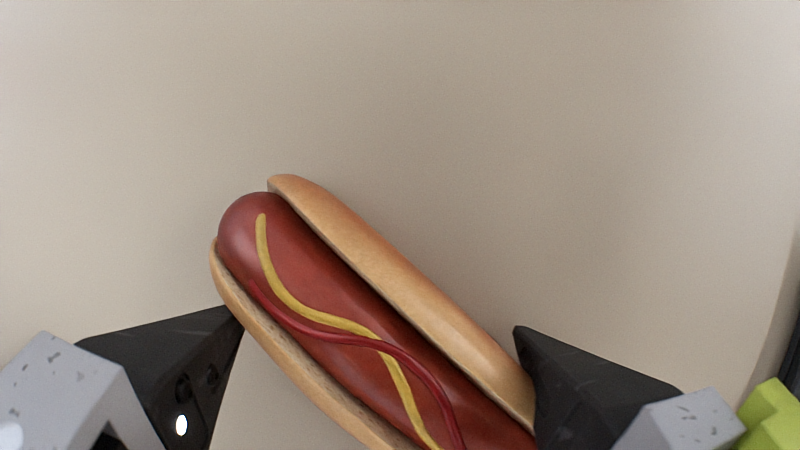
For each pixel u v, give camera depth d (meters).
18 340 0.106
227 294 0.080
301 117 0.111
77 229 0.108
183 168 0.110
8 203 0.107
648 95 0.114
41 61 0.108
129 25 0.110
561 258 0.112
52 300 0.107
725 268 0.114
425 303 0.082
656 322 0.113
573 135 0.113
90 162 0.109
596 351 0.112
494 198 0.112
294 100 0.111
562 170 0.112
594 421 0.055
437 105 0.112
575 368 0.074
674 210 0.113
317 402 0.082
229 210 0.083
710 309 0.114
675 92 0.114
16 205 0.107
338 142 0.111
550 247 0.112
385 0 0.112
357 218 0.088
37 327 0.106
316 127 0.111
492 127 0.112
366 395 0.081
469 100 0.112
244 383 0.109
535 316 0.112
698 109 0.115
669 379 0.113
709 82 0.115
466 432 0.080
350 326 0.079
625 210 0.113
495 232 0.112
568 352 0.085
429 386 0.080
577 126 0.113
